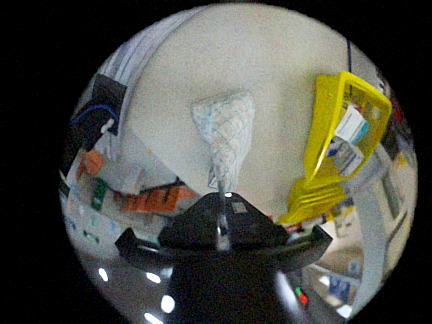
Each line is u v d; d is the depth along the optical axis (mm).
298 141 250
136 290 835
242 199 115
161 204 1314
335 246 3497
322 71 89
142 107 136
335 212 1768
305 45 52
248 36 58
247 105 144
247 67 112
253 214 88
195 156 283
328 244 52
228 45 74
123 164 1496
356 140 149
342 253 2725
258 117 198
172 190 1443
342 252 2787
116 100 66
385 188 256
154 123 178
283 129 222
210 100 158
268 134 235
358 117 100
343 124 126
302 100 156
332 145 216
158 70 85
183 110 170
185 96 146
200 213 84
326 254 3811
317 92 126
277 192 506
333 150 231
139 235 3201
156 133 201
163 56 64
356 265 333
